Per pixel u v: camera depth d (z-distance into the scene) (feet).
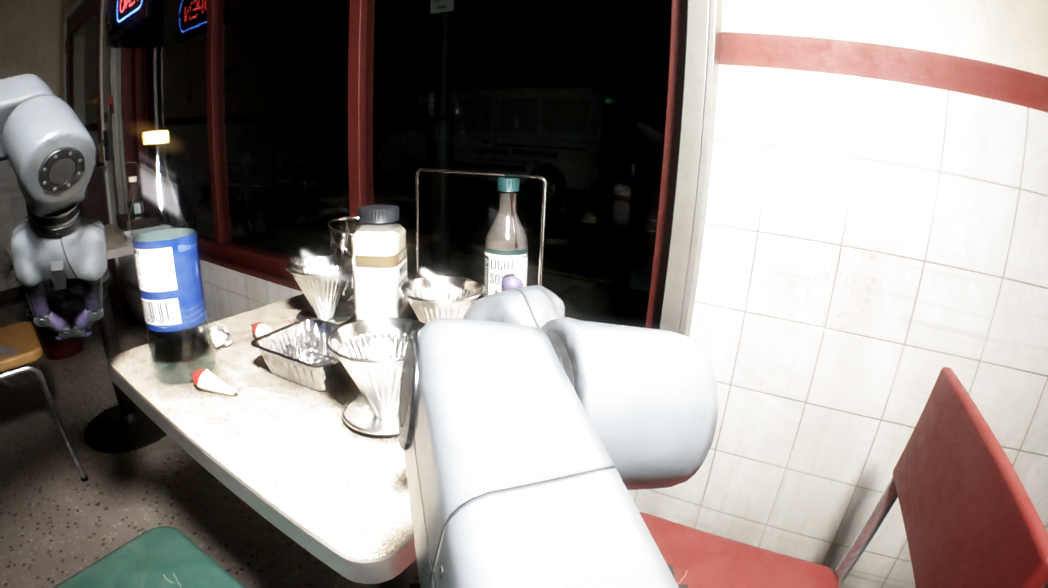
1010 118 1.869
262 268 5.909
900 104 2.200
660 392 0.677
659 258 3.363
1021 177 1.907
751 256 2.856
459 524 0.402
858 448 2.728
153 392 1.844
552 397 0.584
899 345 2.486
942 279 2.280
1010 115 1.865
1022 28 1.687
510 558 0.365
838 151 2.449
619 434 0.654
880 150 2.322
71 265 1.384
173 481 4.641
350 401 1.858
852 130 2.379
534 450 0.491
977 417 1.270
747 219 2.817
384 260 2.334
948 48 1.969
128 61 6.998
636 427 0.661
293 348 2.242
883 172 2.342
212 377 1.884
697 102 2.611
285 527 1.310
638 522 0.430
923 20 2.001
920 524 1.397
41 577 3.017
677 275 2.921
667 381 0.687
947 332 2.315
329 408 1.866
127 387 1.904
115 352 5.148
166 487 4.532
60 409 5.541
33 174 1.072
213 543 3.931
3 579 2.821
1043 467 2.048
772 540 3.161
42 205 1.164
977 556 0.965
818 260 2.650
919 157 2.213
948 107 2.057
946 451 1.403
